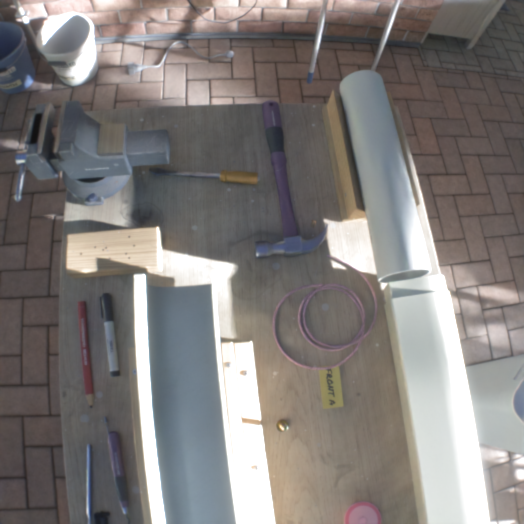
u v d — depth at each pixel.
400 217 0.638
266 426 0.599
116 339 0.600
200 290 0.637
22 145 1.573
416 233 0.637
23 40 1.483
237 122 0.781
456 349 0.618
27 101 1.651
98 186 0.661
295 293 0.683
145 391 0.489
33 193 1.517
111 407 0.562
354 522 0.551
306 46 2.059
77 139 0.558
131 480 0.529
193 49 1.909
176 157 0.730
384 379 0.659
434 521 0.524
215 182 0.727
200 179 0.724
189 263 0.667
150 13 1.735
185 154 0.736
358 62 2.085
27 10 1.525
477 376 1.347
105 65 1.794
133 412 0.497
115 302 0.620
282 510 0.555
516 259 1.837
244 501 0.512
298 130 0.800
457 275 1.747
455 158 1.976
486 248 1.825
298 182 0.758
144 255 0.622
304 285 0.691
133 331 0.610
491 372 1.275
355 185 0.708
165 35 1.883
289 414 0.612
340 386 0.640
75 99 1.700
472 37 2.230
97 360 0.583
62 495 1.154
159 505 0.440
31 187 1.519
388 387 0.655
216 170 0.736
